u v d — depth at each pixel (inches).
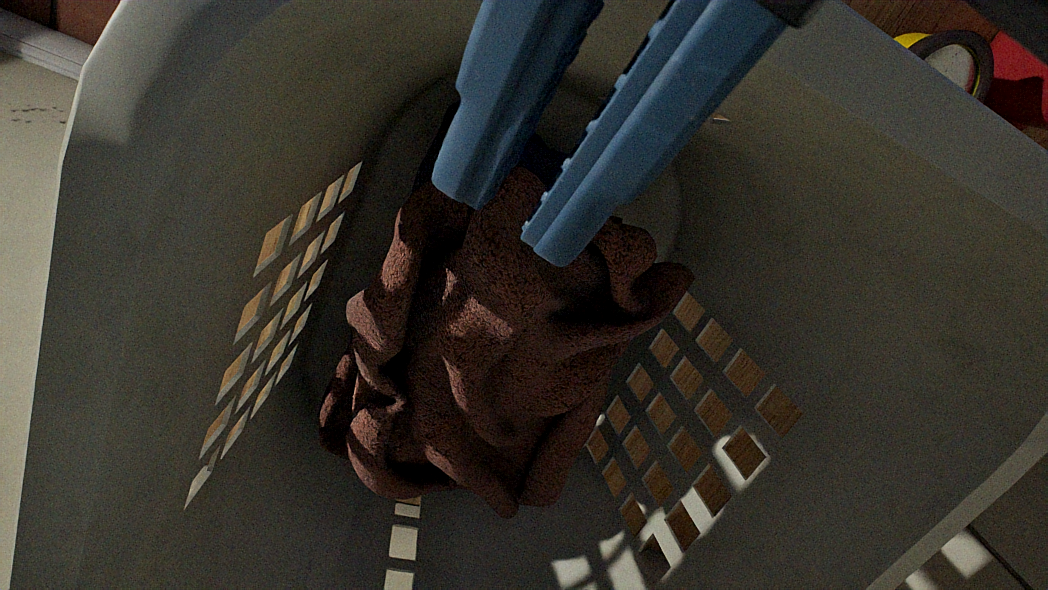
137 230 4.87
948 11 14.61
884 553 9.95
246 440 13.38
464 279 10.36
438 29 7.27
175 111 4.46
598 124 3.13
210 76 4.39
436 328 10.78
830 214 10.60
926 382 9.93
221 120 5.13
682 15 2.58
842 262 11.10
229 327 8.32
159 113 4.45
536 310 9.78
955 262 8.66
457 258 10.17
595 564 16.19
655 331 16.55
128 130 4.47
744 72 2.64
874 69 5.23
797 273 12.40
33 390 5.48
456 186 3.84
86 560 6.80
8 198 24.56
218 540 12.80
